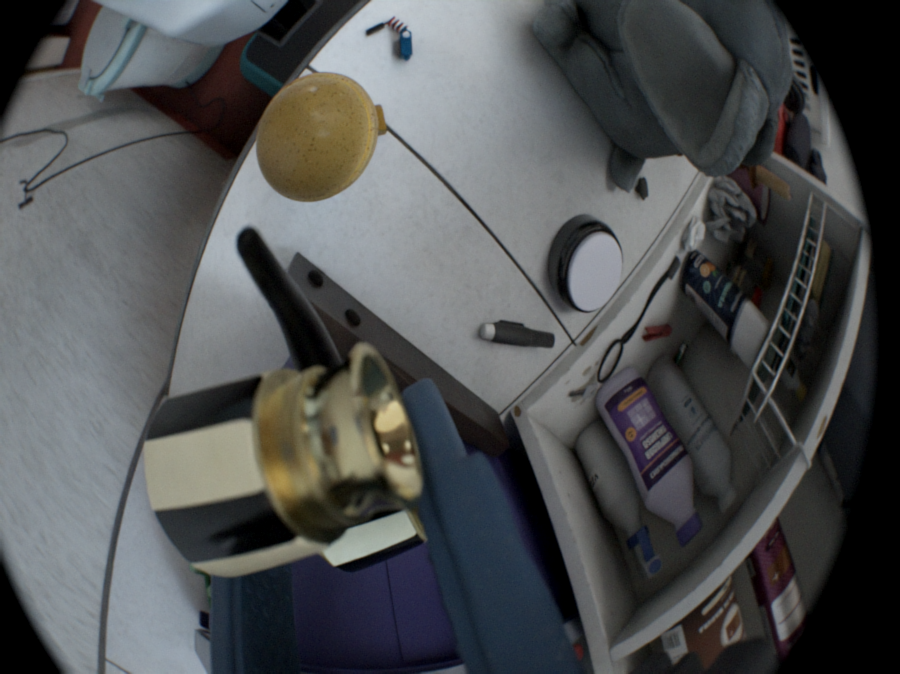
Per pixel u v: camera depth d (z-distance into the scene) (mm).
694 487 272
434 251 266
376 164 220
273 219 227
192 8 61
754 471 167
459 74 186
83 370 172
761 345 142
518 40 168
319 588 110
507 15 153
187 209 526
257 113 831
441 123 209
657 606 148
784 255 144
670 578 224
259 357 293
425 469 54
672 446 249
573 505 286
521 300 303
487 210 252
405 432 53
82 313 192
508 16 154
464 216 253
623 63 110
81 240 206
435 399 68
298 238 241
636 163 204
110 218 290
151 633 85
